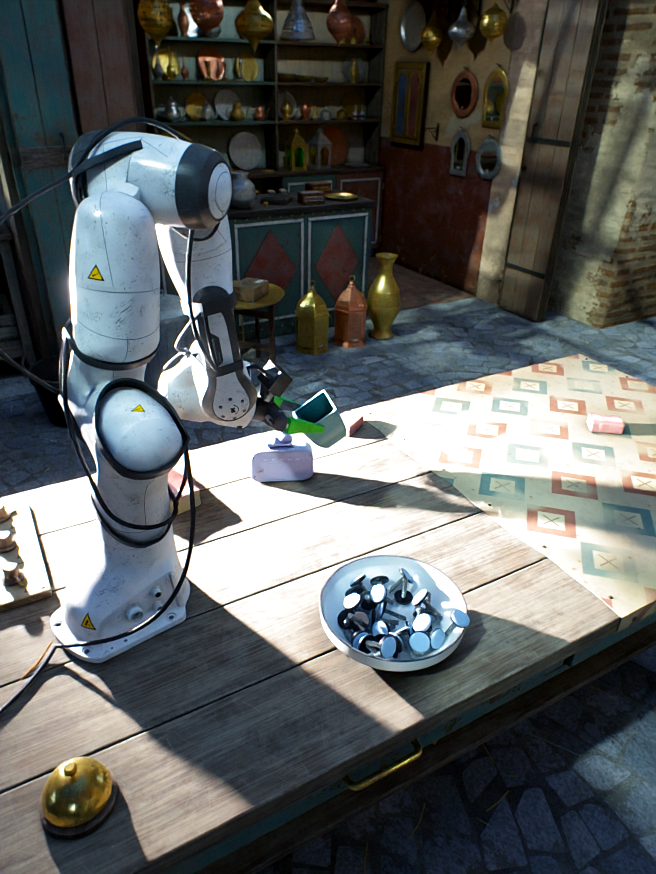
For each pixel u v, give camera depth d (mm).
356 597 1000
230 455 1470
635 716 1802
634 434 1594
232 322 1014
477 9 4469
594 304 4551
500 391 1794
